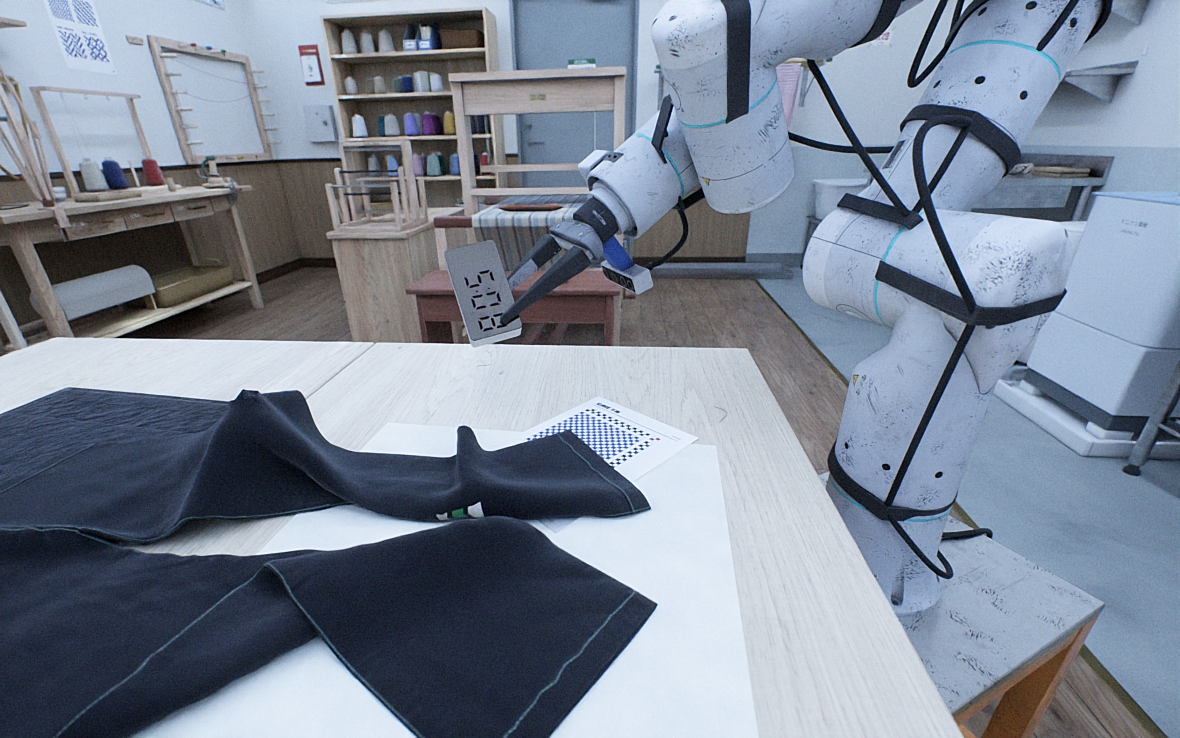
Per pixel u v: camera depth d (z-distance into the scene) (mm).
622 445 551
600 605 357
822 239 558
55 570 400
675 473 504
